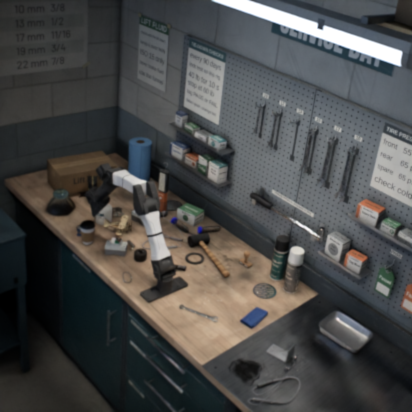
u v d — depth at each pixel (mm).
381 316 2298
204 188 2947
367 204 2160
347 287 2415
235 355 2100
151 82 3063
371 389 2051
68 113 3126
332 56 2215
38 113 2992
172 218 2822
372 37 1546
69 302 2823
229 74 2597
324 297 2492
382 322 2298
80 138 3245
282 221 2562
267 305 2386
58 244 2764
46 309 3057
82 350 2842
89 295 2645
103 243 2597
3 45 2718
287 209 2524
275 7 1759
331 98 2228
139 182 2330
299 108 2352
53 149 3141
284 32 2350
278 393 1969
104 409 2811
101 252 2534
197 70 2744
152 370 2381
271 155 2522
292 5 1712
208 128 2780
